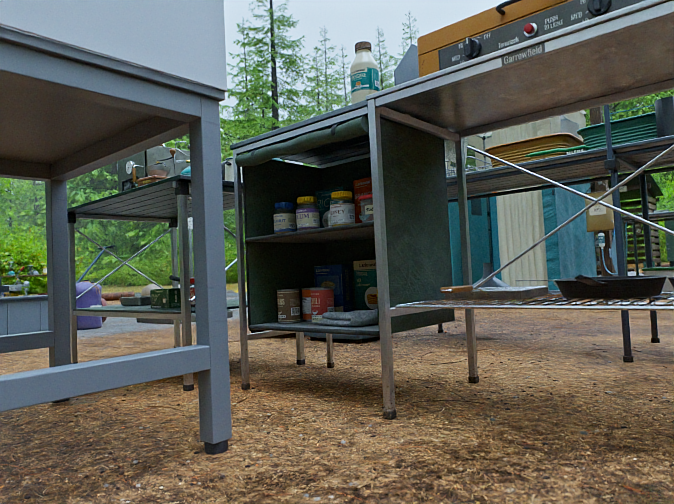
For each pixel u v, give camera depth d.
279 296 1.705
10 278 11.583
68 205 33.648
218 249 1.100
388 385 1.258
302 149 1.482
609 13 0.931
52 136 1.339
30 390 0.808
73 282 2.335
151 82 1.006
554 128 4.685
